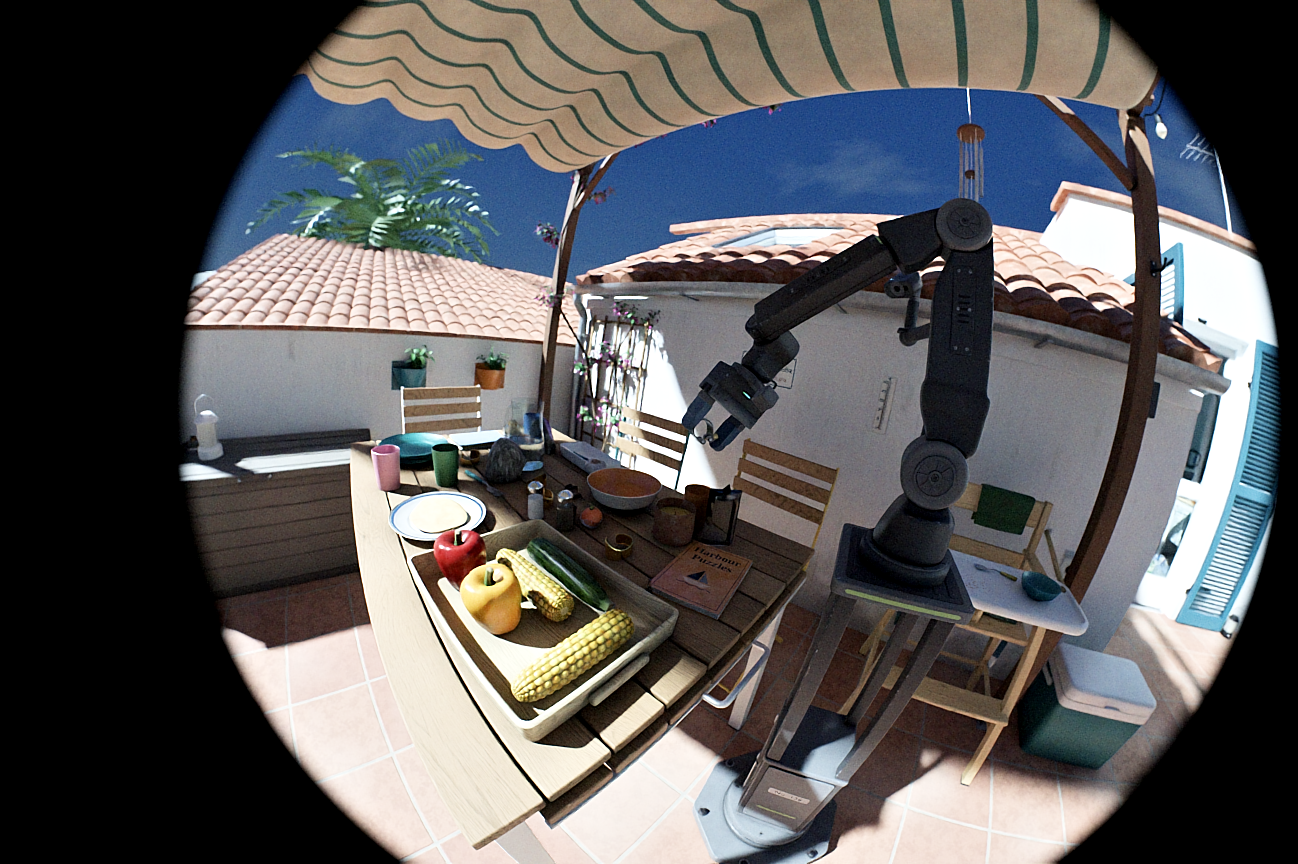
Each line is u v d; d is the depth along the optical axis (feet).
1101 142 1.780
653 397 6.676
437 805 1.181
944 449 1.206
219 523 1.372
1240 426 2.794
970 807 1.685
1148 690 1.510
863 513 4.633
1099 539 2.185
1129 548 2.553
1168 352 2.088
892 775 2.254
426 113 3.067
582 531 2.223
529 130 4.270
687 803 1.954
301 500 2.450
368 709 1.617
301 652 1.612
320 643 1.877
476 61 2.409
